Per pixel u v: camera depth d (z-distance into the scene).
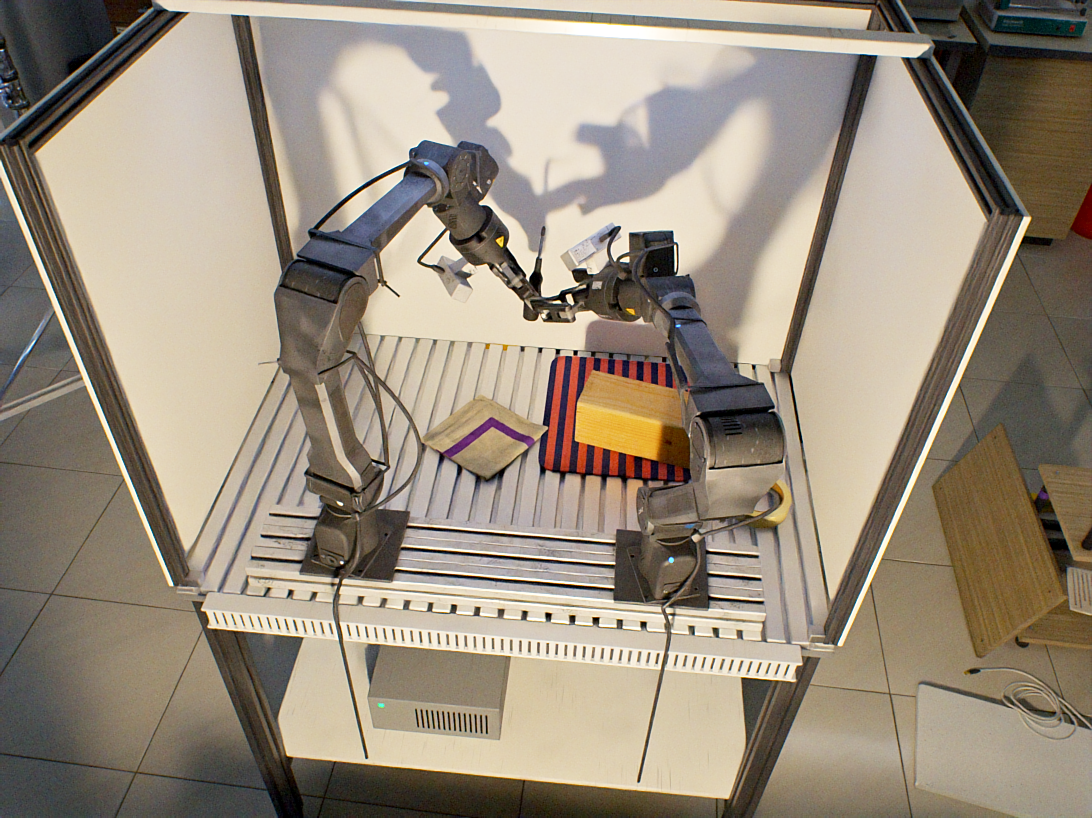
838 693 2.073
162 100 1.120
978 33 3.097
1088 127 3.158
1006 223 0.786
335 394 1.050
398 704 1.655
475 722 1.674
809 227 1.469
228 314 1.378
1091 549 1.930
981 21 3.145
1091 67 3.023
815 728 2.007
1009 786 1.899
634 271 1.062
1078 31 3.033
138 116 1.066
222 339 1.363
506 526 1.309
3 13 3.488
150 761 1.902
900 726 2.017
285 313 0.992
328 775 1.893
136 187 1.075
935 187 0.998
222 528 1.348
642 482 1.439
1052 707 2.063
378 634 1.246
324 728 1.721
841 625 1.193
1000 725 2.003
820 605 1.274
